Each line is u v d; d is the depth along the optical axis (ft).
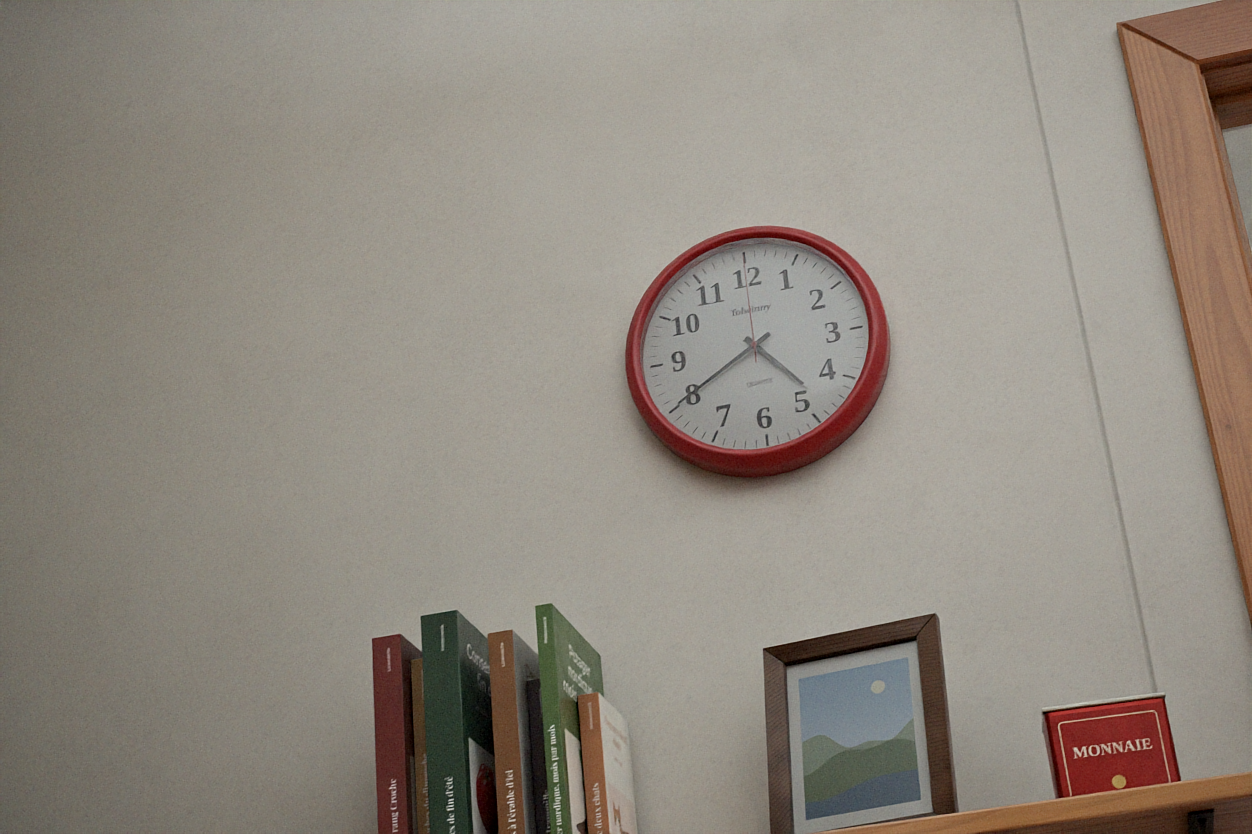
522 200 7.224
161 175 7.677
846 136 6.993
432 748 5.802
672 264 6.822
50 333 7.517
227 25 7.886
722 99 7.180
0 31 8.172
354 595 6.775
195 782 6.653
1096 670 6.056
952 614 6.234
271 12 7.856
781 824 5.729
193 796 6.635
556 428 6.831
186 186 7.627
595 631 6.508
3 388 7.473
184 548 7.012
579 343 6.937
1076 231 6.635
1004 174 6.783
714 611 6.433
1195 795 5.140
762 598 6.410
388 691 5.942
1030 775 5.983
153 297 7.464
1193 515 6.166
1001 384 6.491
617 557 6.590
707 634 6.409
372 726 6.573
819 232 6.873
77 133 7.862
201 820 6.594
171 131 7.749
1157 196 6.560
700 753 6.262
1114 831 5.350
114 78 7.924
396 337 7.132
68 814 6.723
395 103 7.534
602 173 7.184
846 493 6.477
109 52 7.983
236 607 6.870
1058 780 5.445
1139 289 6.500
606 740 5.978
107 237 7.626
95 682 6.893
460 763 5.762
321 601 6.798
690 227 7.007
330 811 6.494
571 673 6.001
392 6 7.717
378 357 7.118
